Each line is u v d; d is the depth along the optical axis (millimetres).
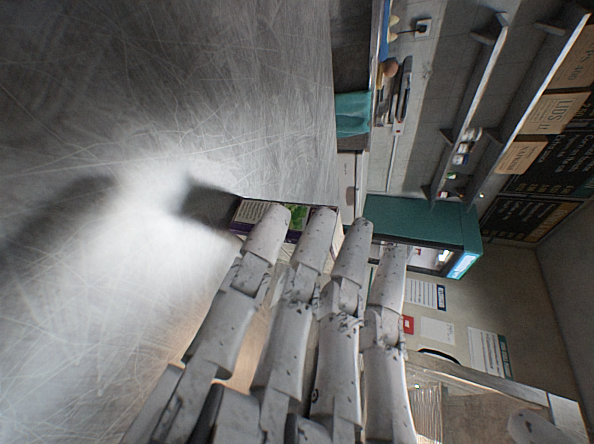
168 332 119
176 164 110
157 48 94
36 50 63
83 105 74
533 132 1521
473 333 2227
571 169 1818
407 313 2464
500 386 485
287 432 51
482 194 2180
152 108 95
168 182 107
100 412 92
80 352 83
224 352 56
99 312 87
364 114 1338
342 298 87
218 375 59
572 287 2040
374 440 66
